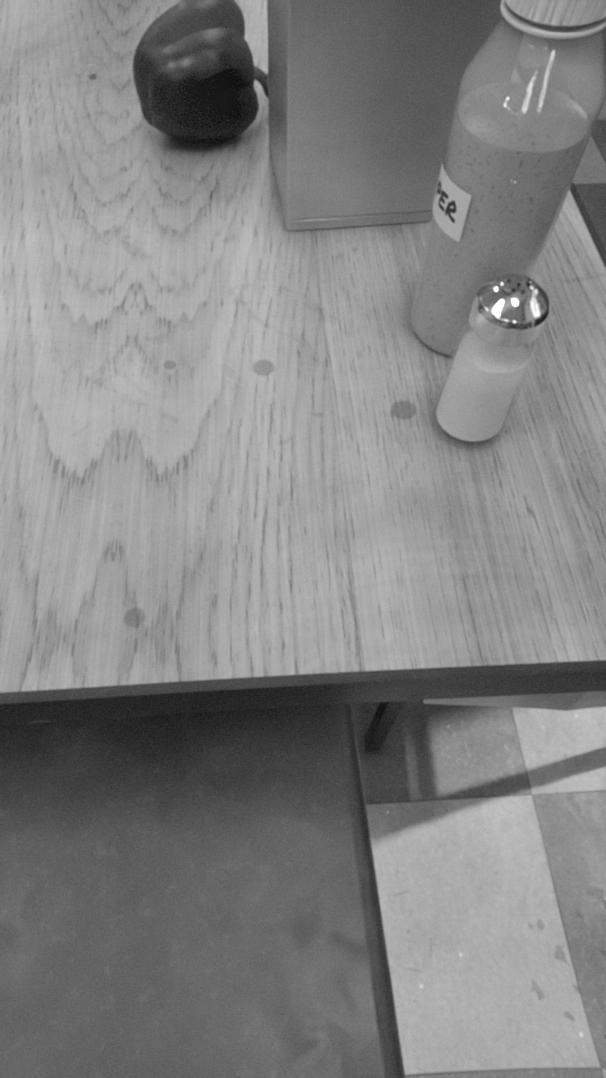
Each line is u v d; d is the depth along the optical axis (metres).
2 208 0.450
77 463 0.342
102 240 0.435
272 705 0.305
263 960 0.472
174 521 0.325
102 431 0.353
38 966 0.467
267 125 0.510
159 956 0.472
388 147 0.405
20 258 0.424
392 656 0.291
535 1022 0.841
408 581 0.310
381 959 0.477
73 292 0.408
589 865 0.932
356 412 0.364
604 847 0.945
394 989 0.854
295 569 0.312
